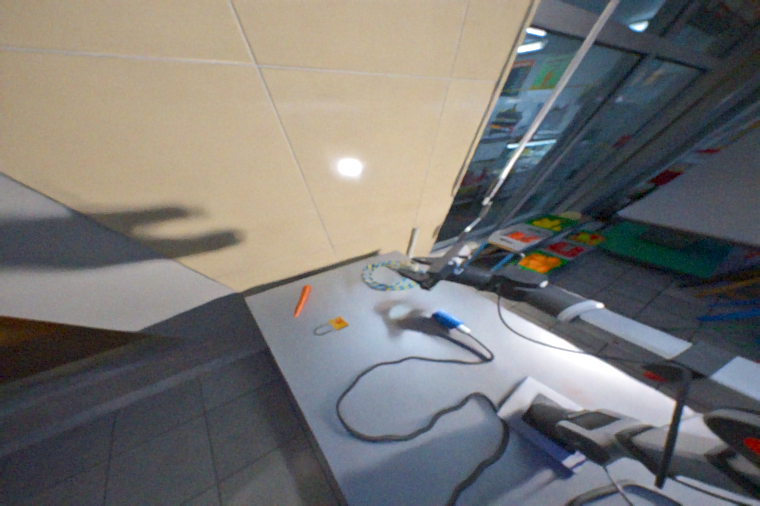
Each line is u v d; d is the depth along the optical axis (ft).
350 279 2.496
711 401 0.555
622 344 0.715
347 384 1.526
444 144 1.957
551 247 5.453
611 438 0.880
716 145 10.099
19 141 0.860
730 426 0.499
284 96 1.128
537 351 1.718
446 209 3.049
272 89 1.082
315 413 1.380
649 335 0.691
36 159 0.920
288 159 1.417
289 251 2.227
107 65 0.806
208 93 0.990
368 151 1.647
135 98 0.904
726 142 9.422
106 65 0.805
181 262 1.717
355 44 1.083
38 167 0.942
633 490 1.084
